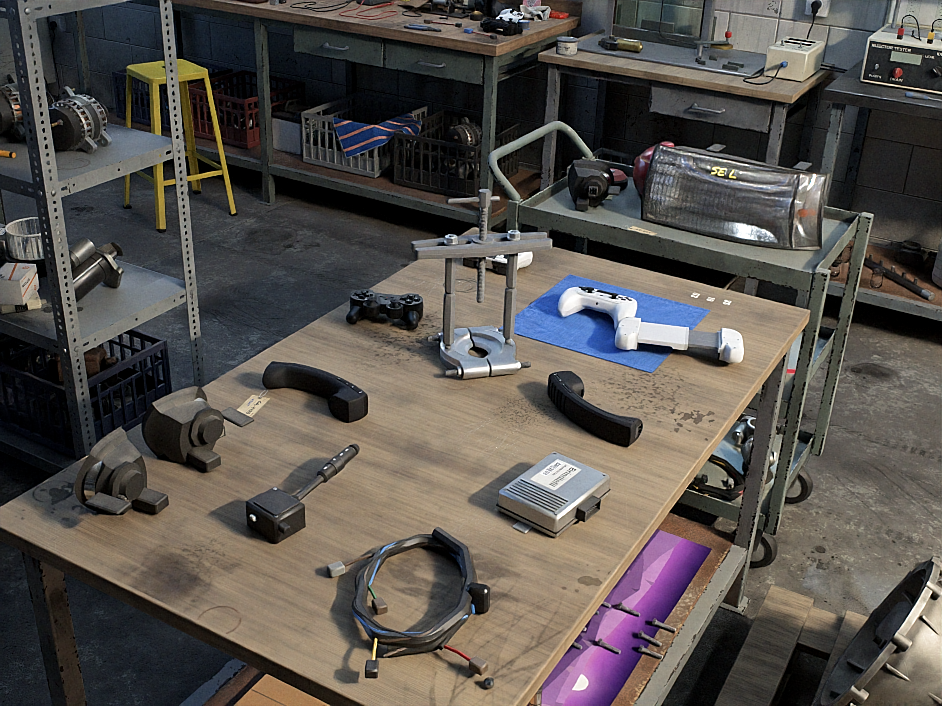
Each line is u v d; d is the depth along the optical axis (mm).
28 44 2374
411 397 1987
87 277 2889
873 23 4152
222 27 5762
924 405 3655
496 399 1992
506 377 2067
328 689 1352
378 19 4508
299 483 1735
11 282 2800
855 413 3591
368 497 1709
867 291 4007
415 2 4660
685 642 2331
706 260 2533
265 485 1727
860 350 3998
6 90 2782
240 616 1458
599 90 4760
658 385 2061
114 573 1525
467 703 1337
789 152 4507
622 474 1792
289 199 5171
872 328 4166
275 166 5008
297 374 1976
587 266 2552
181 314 4050
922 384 3785
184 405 1762
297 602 1487
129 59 6193
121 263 3159
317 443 1840
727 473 2934
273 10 4614
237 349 3824
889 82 3798
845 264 4228
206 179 5378
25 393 2968
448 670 1385
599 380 2070
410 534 1630
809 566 2874
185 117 4983
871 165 4360
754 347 2216
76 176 2589
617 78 4160
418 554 1589
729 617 2686
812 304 2443
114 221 4844
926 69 3722
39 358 3443
